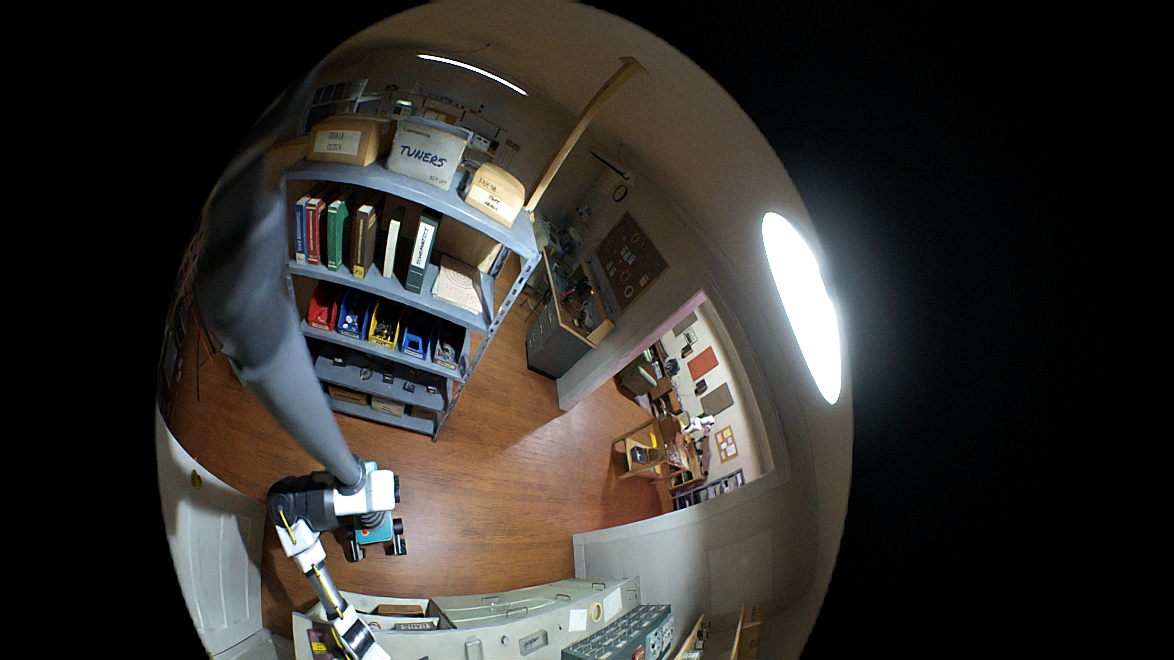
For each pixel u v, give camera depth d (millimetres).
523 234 683
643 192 1860
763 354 829
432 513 1677
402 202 760
